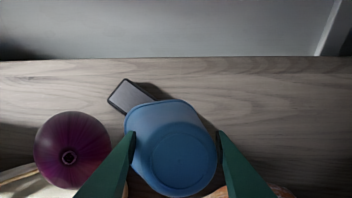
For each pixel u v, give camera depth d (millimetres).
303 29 486
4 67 521
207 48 545
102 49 558
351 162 430
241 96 471
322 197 421
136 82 492
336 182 425
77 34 520
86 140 370
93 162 373
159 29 502
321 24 472
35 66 516
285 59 481
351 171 427
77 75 504
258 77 477
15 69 518
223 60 489
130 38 527
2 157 477
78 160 363
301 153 440
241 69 483
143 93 467
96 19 484
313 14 453
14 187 446
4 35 524
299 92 465
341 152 435
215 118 465
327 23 459
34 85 506
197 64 491
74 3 451
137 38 526
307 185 427
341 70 468
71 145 362
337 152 436
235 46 537
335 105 455
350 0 393
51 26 501
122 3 450
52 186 431
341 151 436
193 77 486
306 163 436
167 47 547
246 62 485
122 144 262
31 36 527
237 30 497
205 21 480
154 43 537
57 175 364
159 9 459
